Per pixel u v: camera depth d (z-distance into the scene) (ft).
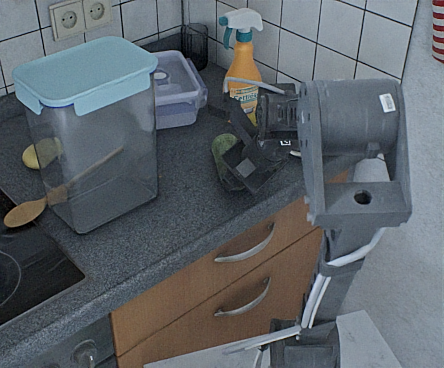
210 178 3.897
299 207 4.116
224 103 3.529
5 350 2.885
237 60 4.153
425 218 4.098
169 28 5.149
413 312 4.561
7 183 3.874
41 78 3.069
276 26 4.395
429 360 4.644
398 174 1.818
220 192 3.787
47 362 3.168
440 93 3.616
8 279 3.216
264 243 3.830
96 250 3.400
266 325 4.633
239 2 4.580
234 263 3.912
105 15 4.638
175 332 3.842
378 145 1.815
